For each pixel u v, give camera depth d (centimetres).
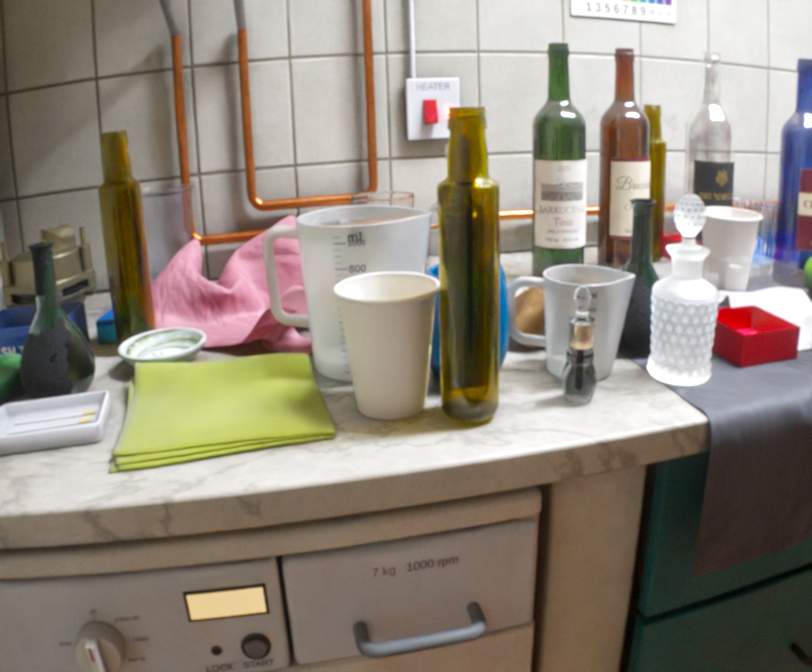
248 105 96.1
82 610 49.2
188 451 50.6
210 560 50.5
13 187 93.6
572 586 61.4
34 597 48.1
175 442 51.5
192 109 96.6
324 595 53.1
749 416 53.6
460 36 101.5
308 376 63.5
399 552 53.4
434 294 53.9
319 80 99.2
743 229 82.0
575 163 85.9
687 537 60.1
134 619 50.3
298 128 100.6
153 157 97.2
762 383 58.5
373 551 53.0
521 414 55.9
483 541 54.7
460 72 103.1
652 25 106.8
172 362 66.0
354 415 57.1
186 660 52.3
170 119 96.3
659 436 52.4
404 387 55.1
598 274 64.2
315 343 64.6
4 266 77.6
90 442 53.0
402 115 103.2
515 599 57.1
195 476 48.2
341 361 62.9
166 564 49.8
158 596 50.2
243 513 46.8
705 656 65.8
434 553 54.0
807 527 58.7
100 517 44.7
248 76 95.2
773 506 56.7
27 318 75.3
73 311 71.7
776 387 57.3
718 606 64.0
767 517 56.9
